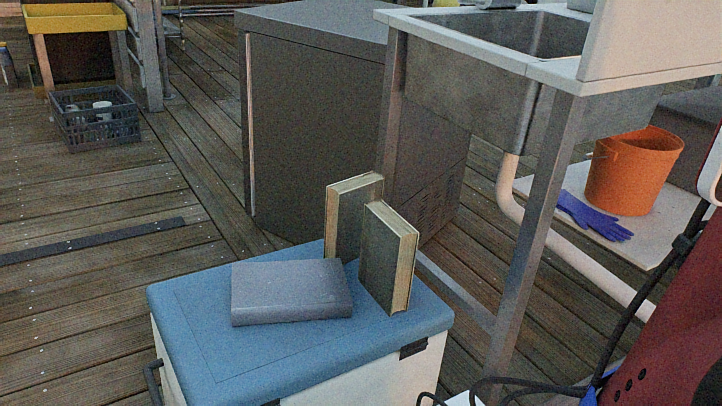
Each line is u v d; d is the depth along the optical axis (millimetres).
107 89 2757
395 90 1344
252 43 1694
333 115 1616
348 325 1057
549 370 1507
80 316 1562
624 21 815
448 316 1112
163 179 2329
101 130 2520
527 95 993
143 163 2449
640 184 1592
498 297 1778
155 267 1788
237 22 1695
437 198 1949
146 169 2402
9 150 2470
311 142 1710
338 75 1548
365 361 1024
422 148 1683
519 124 1027
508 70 959
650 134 1718
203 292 1112
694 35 937
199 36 4652
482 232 2131
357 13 1783
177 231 1984
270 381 923
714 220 311
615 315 1738
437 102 1223
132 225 1998
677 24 894
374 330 1051
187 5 5853
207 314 1055
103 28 2724
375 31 1551
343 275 1137
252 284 1090
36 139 2592
